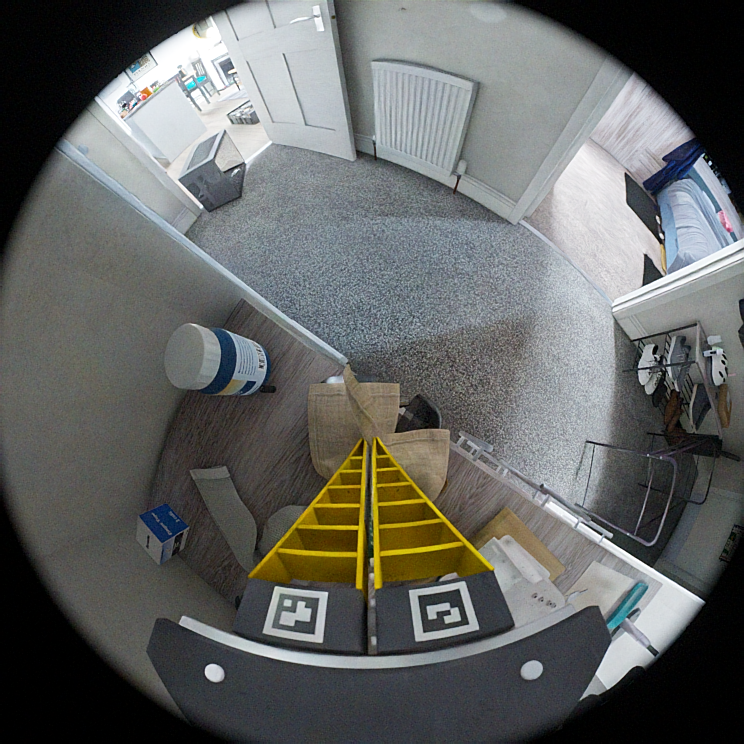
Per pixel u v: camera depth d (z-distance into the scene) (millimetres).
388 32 281
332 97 683
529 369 1042
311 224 1140
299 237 1136
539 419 1022
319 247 1125
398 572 75
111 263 94
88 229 60
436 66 418
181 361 144
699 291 382
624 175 1131
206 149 793
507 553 177
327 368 246
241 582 229
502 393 1040
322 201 1151
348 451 212
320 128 952
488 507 229
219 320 262
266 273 1127
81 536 105
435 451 209
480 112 574
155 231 117
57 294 57
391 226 1120
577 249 1078
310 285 1110
